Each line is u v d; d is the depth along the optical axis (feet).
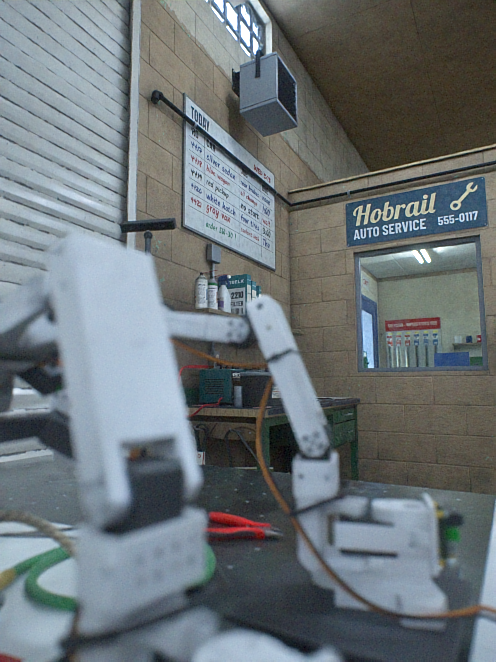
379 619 1.108
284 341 1.271
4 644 1.253
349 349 11.651
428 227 10.980
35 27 5.778
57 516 2.508
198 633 0.594
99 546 0.619
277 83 9.381
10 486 3.249
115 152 6.836
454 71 14.982
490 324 10.149
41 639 1.277
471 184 10.604
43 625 1.351
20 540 2.086
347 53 14.142
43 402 5.454
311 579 1.336
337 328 11.860
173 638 0.592
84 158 6.323
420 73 15.072
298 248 12.625
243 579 1.693
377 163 21.256
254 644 0.587
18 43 5.543
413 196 11.223
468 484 10.058
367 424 11.249
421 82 15.525
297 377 1.252
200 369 8.251
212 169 9.368
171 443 0.759
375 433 11.136
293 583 1.310
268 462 6.740
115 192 6.817
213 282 8.289
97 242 0.788
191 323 1.345
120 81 7.062
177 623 0.630
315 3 12.269
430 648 0.987
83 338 0.693
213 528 2.155
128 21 7.352
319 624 1.087
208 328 1.330
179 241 8.314
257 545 2.046
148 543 0.636
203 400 8.133
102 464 0.636
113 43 6.976
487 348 10.129
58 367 1.104
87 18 6.560
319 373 11.979
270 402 7.181
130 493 0.646
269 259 11.489
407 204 11.275
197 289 7.992
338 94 16.153
